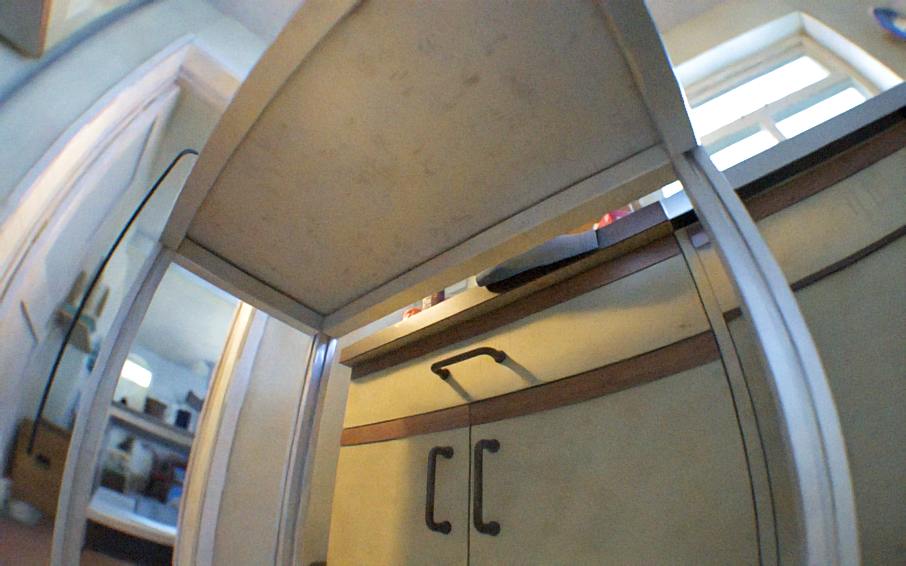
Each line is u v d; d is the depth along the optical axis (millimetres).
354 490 611
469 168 421
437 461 524
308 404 602
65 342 217
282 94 337
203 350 5355
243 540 744
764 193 360
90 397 317
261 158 404
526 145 392
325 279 607
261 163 411
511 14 275
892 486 139
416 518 493
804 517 139
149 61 921
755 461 258
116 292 3417
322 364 666
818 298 276
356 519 571
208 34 1196
